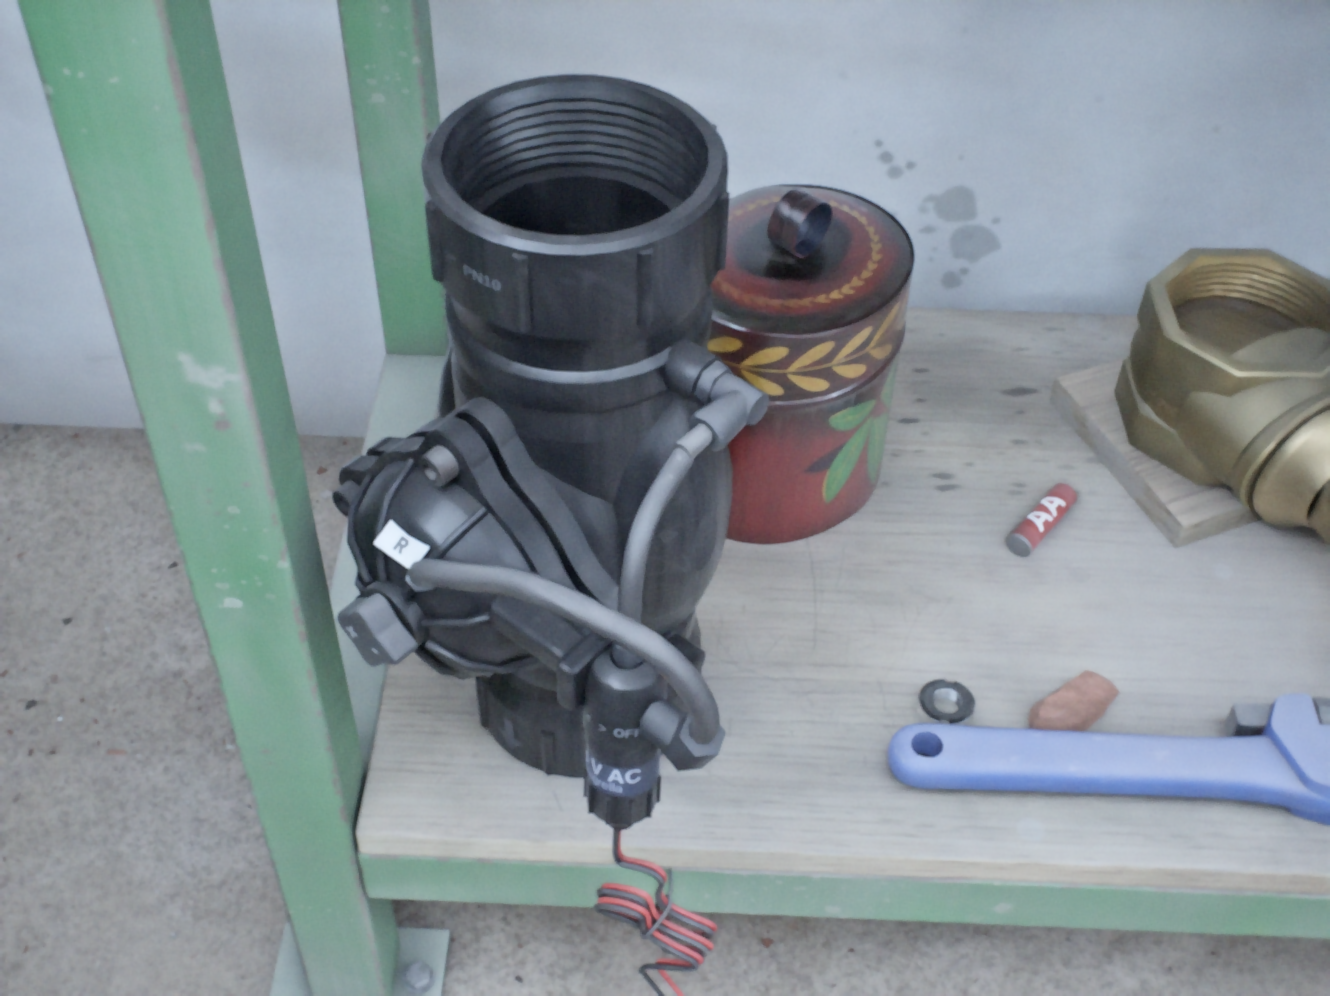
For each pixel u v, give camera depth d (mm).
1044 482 874
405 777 736
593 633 564
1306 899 725
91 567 1055
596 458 592
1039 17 890
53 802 931
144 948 869
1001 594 818
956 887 729
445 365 647
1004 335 958
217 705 981
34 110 957
